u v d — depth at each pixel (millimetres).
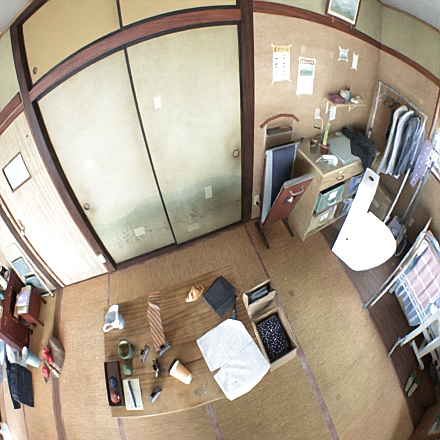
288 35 1176
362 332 1272
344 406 908
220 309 969
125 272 1948
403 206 1729
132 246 1926
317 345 1323
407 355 910
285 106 1566
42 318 1473
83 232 1516
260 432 950
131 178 1501
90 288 1812
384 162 1678
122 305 1004
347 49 1341
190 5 893
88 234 1552
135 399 664
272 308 1474
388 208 1780
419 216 1450
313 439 808
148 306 1001
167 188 1653
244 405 1114
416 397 541
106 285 1844
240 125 1553
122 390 680
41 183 1088
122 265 2009
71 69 796
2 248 1077
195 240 2169
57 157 1100
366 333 1251
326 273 1738
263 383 1211
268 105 1511
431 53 622
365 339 1220
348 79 1568
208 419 1056
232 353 823
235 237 2146
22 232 1121
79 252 1637
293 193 1577
